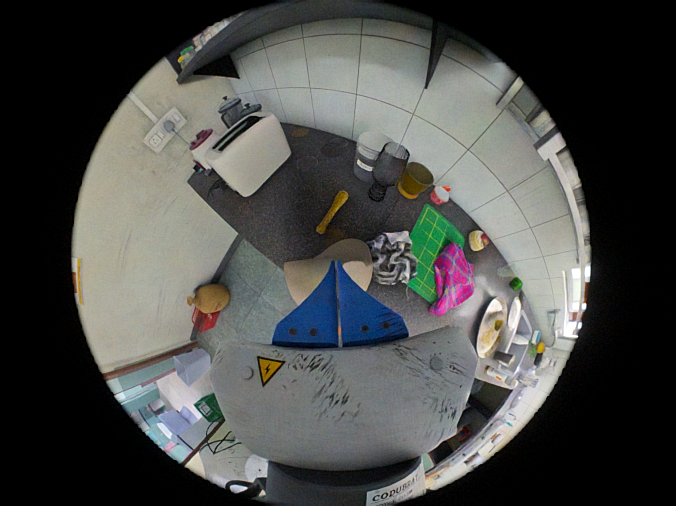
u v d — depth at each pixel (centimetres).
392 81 16.1
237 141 22.8
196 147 29.0
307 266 14.1
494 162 16.3
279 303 113.6
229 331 108.8
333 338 6.1
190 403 77.9
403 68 11.1
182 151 33.7
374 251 34.7
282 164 41.2
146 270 39.4
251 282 117.3
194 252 77.1
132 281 29.0
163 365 53.2
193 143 27.6
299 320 7.0
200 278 93.2
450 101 12.6
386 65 12.1
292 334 6.2
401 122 27.1
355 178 40.6
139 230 29.3
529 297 26.4
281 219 38.8
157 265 47.6
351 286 9.3
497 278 32.8
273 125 26.9
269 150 32.4
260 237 38.0
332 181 40.5
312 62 16.3
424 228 36.9
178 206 49.6
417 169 33.3
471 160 22.0
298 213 38.9
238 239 119.3
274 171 40.3
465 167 25.4
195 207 61.8
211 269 103.1
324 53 12.6
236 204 40.6
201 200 63.6
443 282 33.1
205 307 84.4
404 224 37.5
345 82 21.6
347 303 8.0
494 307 30.6
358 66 15.0
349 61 14.1
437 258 34.1
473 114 11.2
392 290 34.5
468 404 42.6
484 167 20.1
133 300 29.6
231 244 114.0
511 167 12.6
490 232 34.0
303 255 36.7
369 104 26.5
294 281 14.0
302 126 47.3
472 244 34.2
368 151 28.1
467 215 37.7
